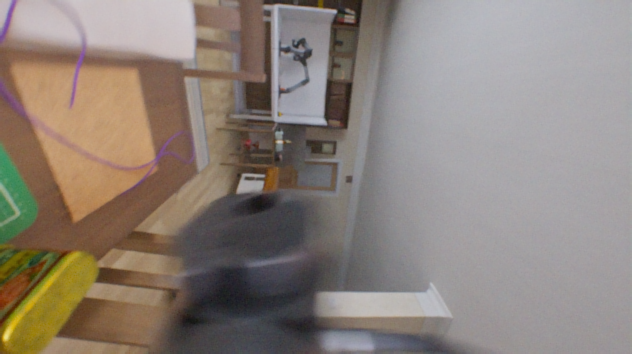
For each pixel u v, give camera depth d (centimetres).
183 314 8.0
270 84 430.2
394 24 394.7
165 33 47.3
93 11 32.7
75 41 31.0
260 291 8.3
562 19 134.6
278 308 7.8
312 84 394.7
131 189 45.4
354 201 594.4
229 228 10.3
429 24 281.8
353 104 498.4
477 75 199.9
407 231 315.9
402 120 347.0
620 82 108.5
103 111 37.6
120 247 55.6
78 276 25.8
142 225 164.0
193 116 232.9
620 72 108.7
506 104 170.0
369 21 439.2
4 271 22.8
